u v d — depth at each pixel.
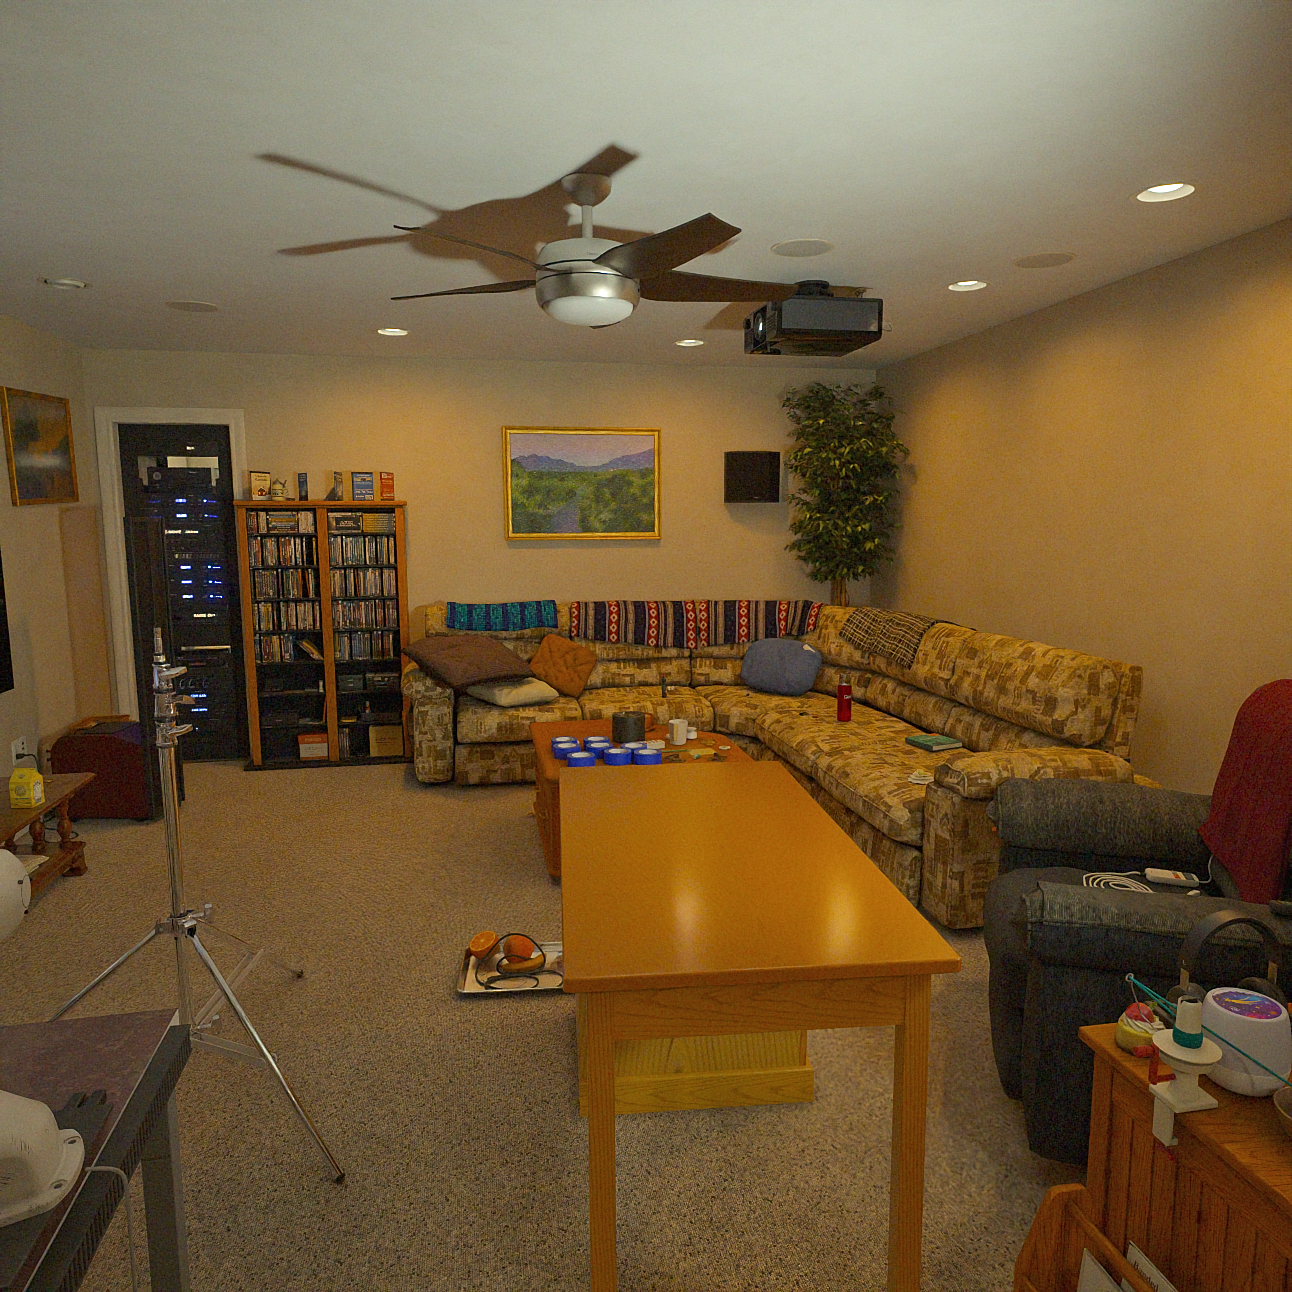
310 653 5.712
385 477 5.700
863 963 1.544
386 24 1.901
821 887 1.860
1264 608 3.300
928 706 4.646
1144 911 1.971
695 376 6.115
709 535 6.274
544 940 3.366
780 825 2.237
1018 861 2.830
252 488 5.541
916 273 3.846
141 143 2.495
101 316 4.596
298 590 5.652
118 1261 1.921
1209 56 2.052
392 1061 2.620
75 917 3.585
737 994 1.571
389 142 2.491
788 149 2.549
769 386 6.215
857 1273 1.880
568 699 5.545
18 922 1.015
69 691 5.139
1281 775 2.189
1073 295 4.244
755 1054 2.415
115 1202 1.148
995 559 4.968
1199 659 3.600
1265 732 2.357
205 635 5.843
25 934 3.441
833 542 5.997
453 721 5.356
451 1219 2.029
